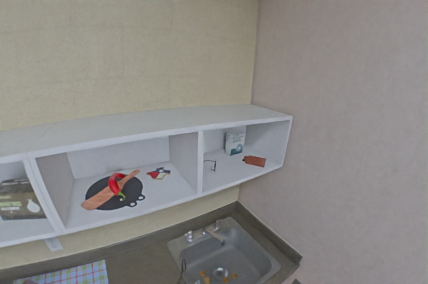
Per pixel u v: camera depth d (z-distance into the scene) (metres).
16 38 0.354
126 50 0.596
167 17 0.626
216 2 0.705
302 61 0.704
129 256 0.857
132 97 0.678
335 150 0.650
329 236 0.699
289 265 0.859
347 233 0.621
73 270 0.686
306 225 0.813
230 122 0.604
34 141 0.353
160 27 0.629
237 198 1.314
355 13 0.456
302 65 0.709
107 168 0.704
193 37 0.720
